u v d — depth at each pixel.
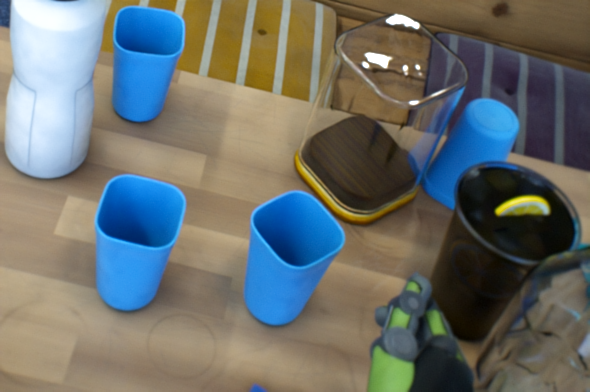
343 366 0.821
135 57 0.897
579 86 1.505
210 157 0.954
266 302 0.808
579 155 1.397
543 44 1.589
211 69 1.387
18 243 0.848
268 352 0.817
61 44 0.788
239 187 0.934
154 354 0.798
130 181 0.794
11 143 0.883
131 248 0.749
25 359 0.777
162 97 0.949
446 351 0.636
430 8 1.577
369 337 0.845
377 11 1.602
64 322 0.804
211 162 0.949
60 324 0.802
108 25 1.421
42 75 0.812
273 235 0.834
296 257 0.847
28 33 0.786
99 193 0.900
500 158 0.920
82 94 0.848
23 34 0.791
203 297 0.843
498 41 1.602
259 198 0.929
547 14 1.550
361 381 0.815
